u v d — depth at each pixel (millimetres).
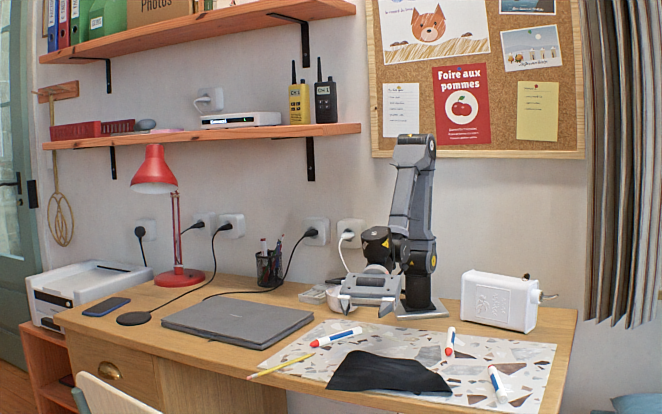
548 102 1293
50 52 1874
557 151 1297
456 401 905
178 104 1873
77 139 1858
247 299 1543
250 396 1586
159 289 1660
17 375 2585
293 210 1711
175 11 1562
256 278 1756
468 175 1435
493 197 1411
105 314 1421
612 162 1113
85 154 2162
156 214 2002
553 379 952
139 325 1344
